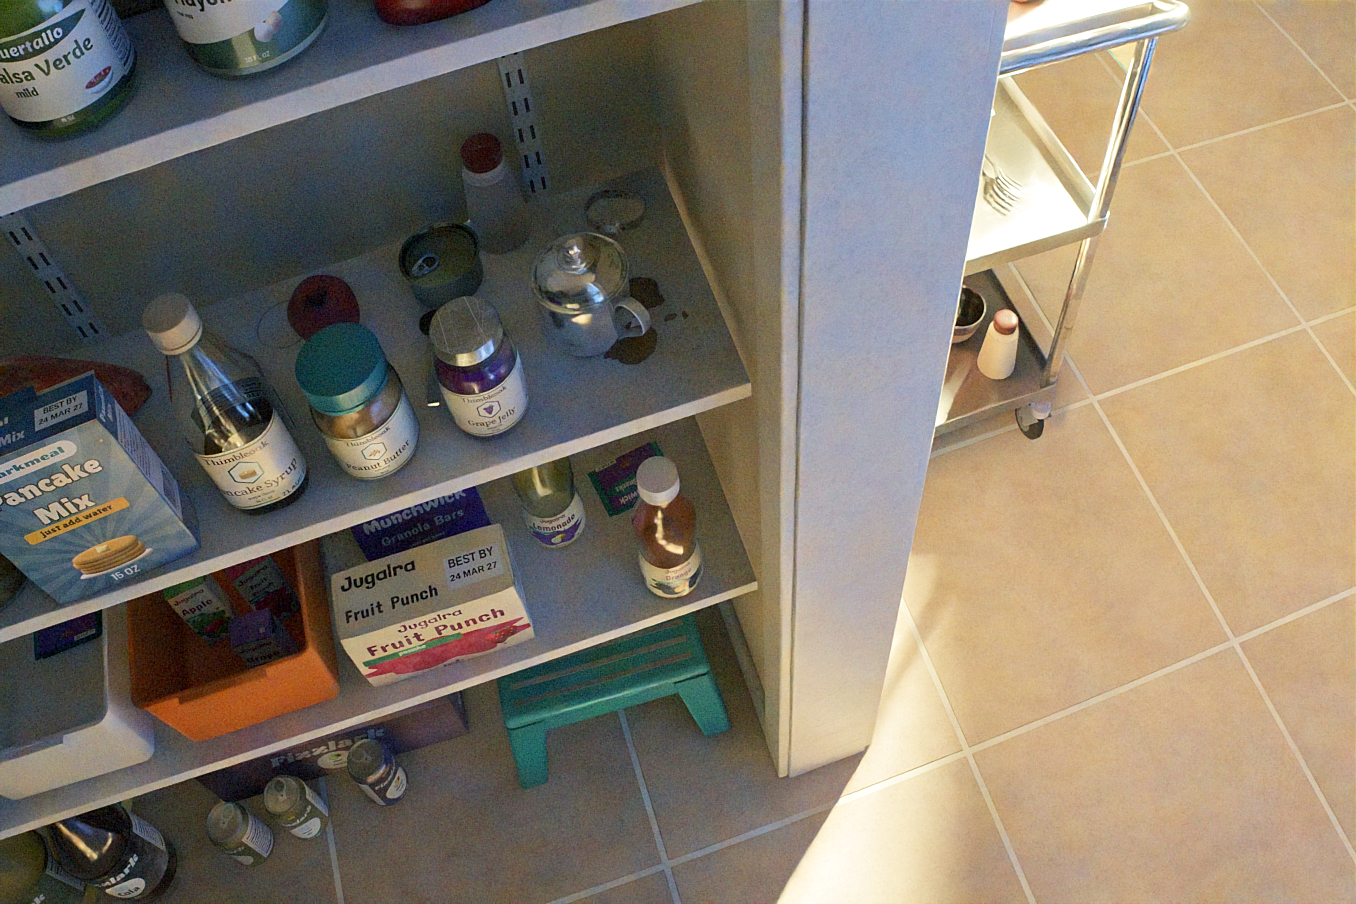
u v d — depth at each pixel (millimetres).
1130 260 2092
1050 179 1526
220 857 1604
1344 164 2199
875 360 870
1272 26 2440
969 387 1784
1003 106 1608
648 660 1511
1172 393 1928
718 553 1320
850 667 1354
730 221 937
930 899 1517
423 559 1200
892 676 1693
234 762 1233
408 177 1072
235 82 636
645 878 1559
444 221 1071
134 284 1054
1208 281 2055
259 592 1242
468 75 1005
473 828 1610
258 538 944
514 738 1509
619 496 1355
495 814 1620
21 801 1205
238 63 620
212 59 619
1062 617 1724
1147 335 1997
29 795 1200
